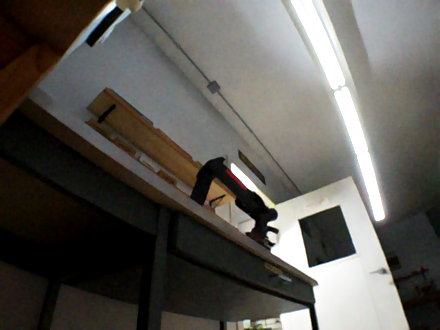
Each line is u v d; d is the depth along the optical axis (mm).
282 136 3013
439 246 4316
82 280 578
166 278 540
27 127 299
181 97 2057
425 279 4165
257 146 3127
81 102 1090
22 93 218
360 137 2933
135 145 1306
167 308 833
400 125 2905
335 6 1839
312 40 2048
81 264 574
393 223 5112
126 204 412
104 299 803
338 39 2076
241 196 1041
